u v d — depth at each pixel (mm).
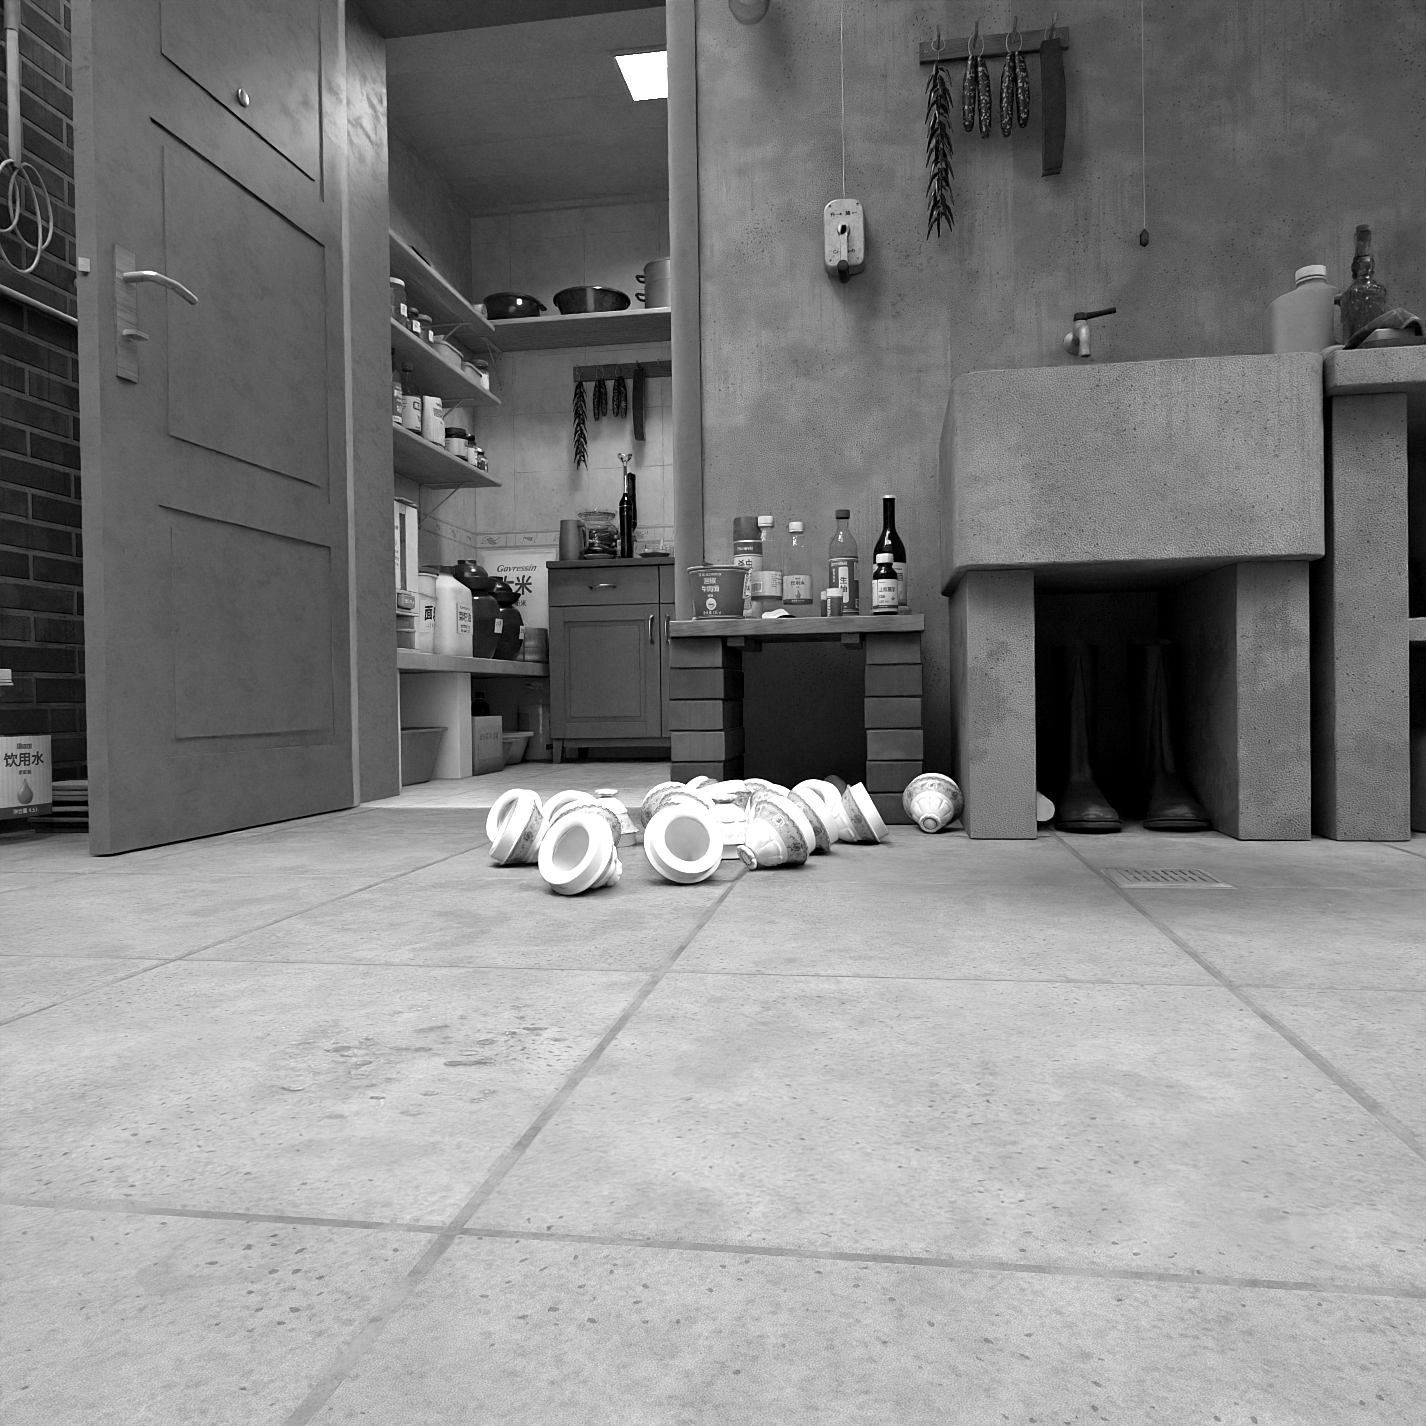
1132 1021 849
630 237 4698
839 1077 735
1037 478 1842
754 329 2515
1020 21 2412
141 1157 622
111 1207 564
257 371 2289
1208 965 1025
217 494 2153
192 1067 775
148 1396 407
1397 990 931
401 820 2364
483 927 1237
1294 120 2326
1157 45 2368
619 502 4301
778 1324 447
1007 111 2361
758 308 2513
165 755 2003
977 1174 584
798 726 2512
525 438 4785
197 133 2108
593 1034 837
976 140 2431
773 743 2522
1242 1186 565
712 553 2538
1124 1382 406
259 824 2275
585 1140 637
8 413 2260
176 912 1355
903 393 2464
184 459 2059
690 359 2530
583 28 3506
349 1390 409
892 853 1765
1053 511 1839
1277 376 1780
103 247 1862
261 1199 567
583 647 4314
